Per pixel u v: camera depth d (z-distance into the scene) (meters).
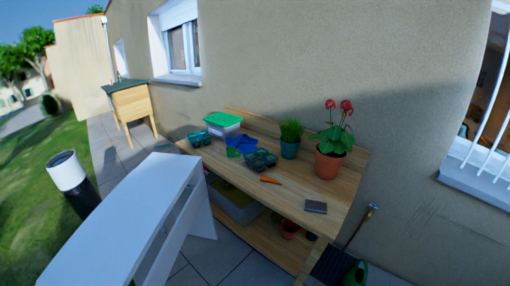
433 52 0.495
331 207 0.733
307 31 0.859
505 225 0.378
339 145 0.759
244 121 1.426
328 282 1.085
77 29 3.413
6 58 6.686
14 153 2.682
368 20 0.631
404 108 0.689
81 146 2.954
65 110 6.337
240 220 1.254
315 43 0.864
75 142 3.133
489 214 0.455
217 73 1.495
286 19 0.901
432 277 0.771
